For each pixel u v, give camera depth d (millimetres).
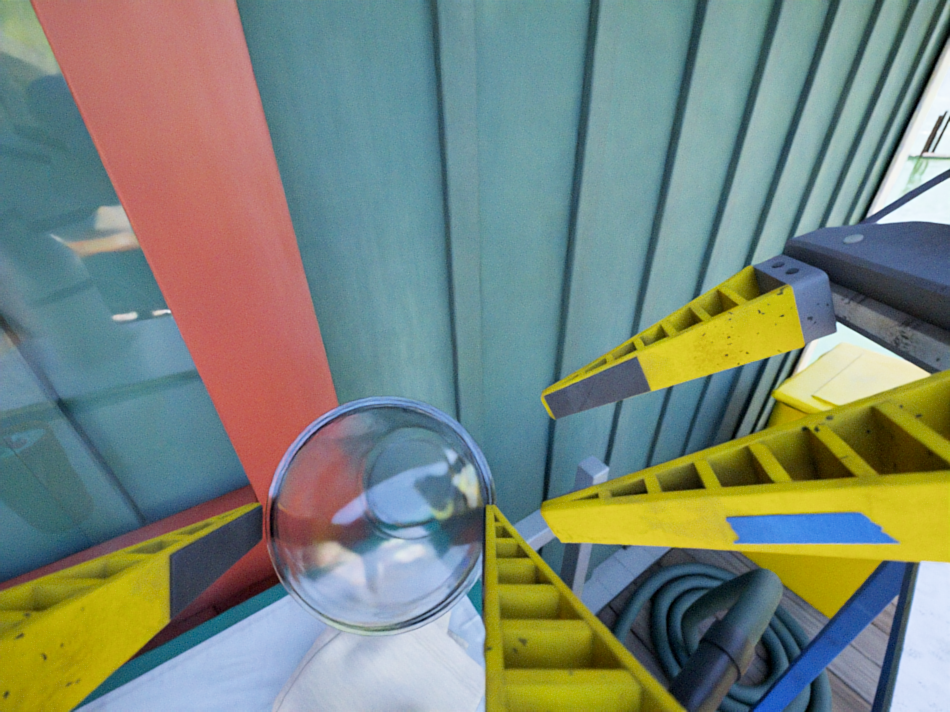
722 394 1510
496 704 60
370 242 493
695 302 177
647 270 850
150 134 289
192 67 287
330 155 427
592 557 1403
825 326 152
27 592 92
